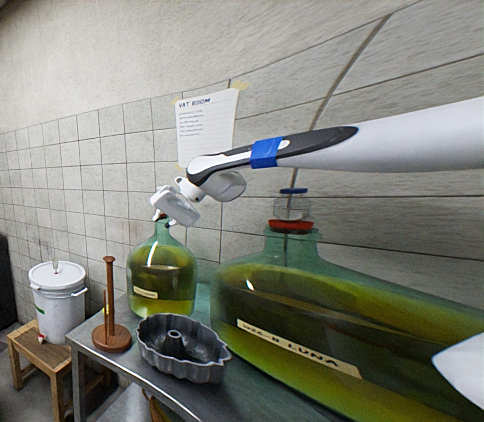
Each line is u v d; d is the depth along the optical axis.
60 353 1.541
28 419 1.590
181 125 1.125
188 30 1.036
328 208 0.901
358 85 0.855
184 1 1.040
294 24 0.898
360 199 0.878
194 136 1.090
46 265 1.799
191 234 1.189
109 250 1.596
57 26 1.541
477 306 0.878
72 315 1.561
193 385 0.791
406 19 0.836
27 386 1.862
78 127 1.589
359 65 0.854
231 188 0.754
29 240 2.225
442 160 0.571
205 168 0.745
